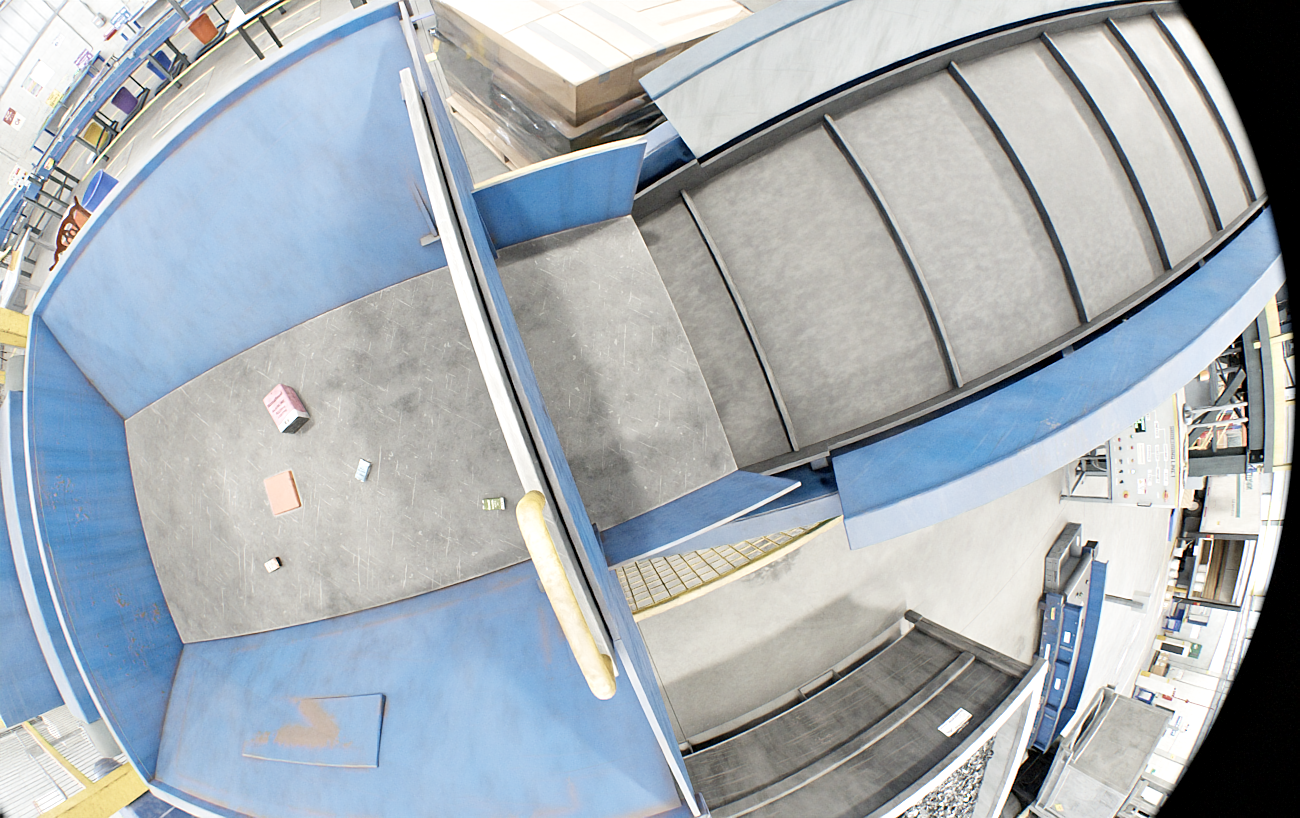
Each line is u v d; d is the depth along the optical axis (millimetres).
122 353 636
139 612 562
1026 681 637
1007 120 477
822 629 1657
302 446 836
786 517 882
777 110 775
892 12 449
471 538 858
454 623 743
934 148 636
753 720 1595
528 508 265
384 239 830
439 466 875
